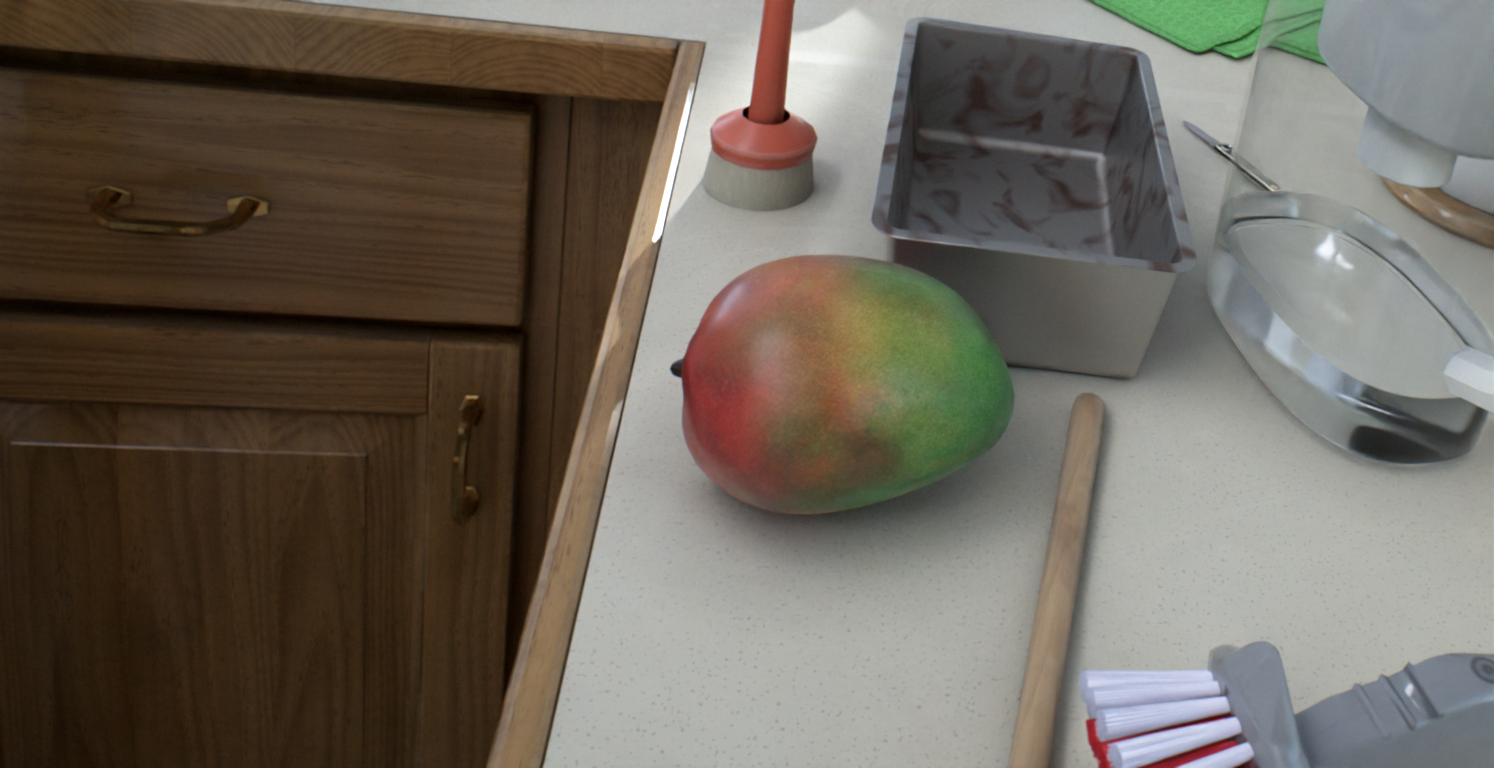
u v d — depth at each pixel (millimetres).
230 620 992
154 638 987
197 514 957
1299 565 545
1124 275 605
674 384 575
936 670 466
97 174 857
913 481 504
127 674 994
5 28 793
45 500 933
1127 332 620
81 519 943
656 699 436
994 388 522
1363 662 505
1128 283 607
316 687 1026
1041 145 827
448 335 948
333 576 993
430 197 900
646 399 564
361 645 1019
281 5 821
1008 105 819
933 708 452
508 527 1002
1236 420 624
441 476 976
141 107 847
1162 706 376
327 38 827
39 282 876
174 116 852
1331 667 500
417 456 974
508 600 1029
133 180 862
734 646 460
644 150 936
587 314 973
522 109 896
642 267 646
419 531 994
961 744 442
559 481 1019
